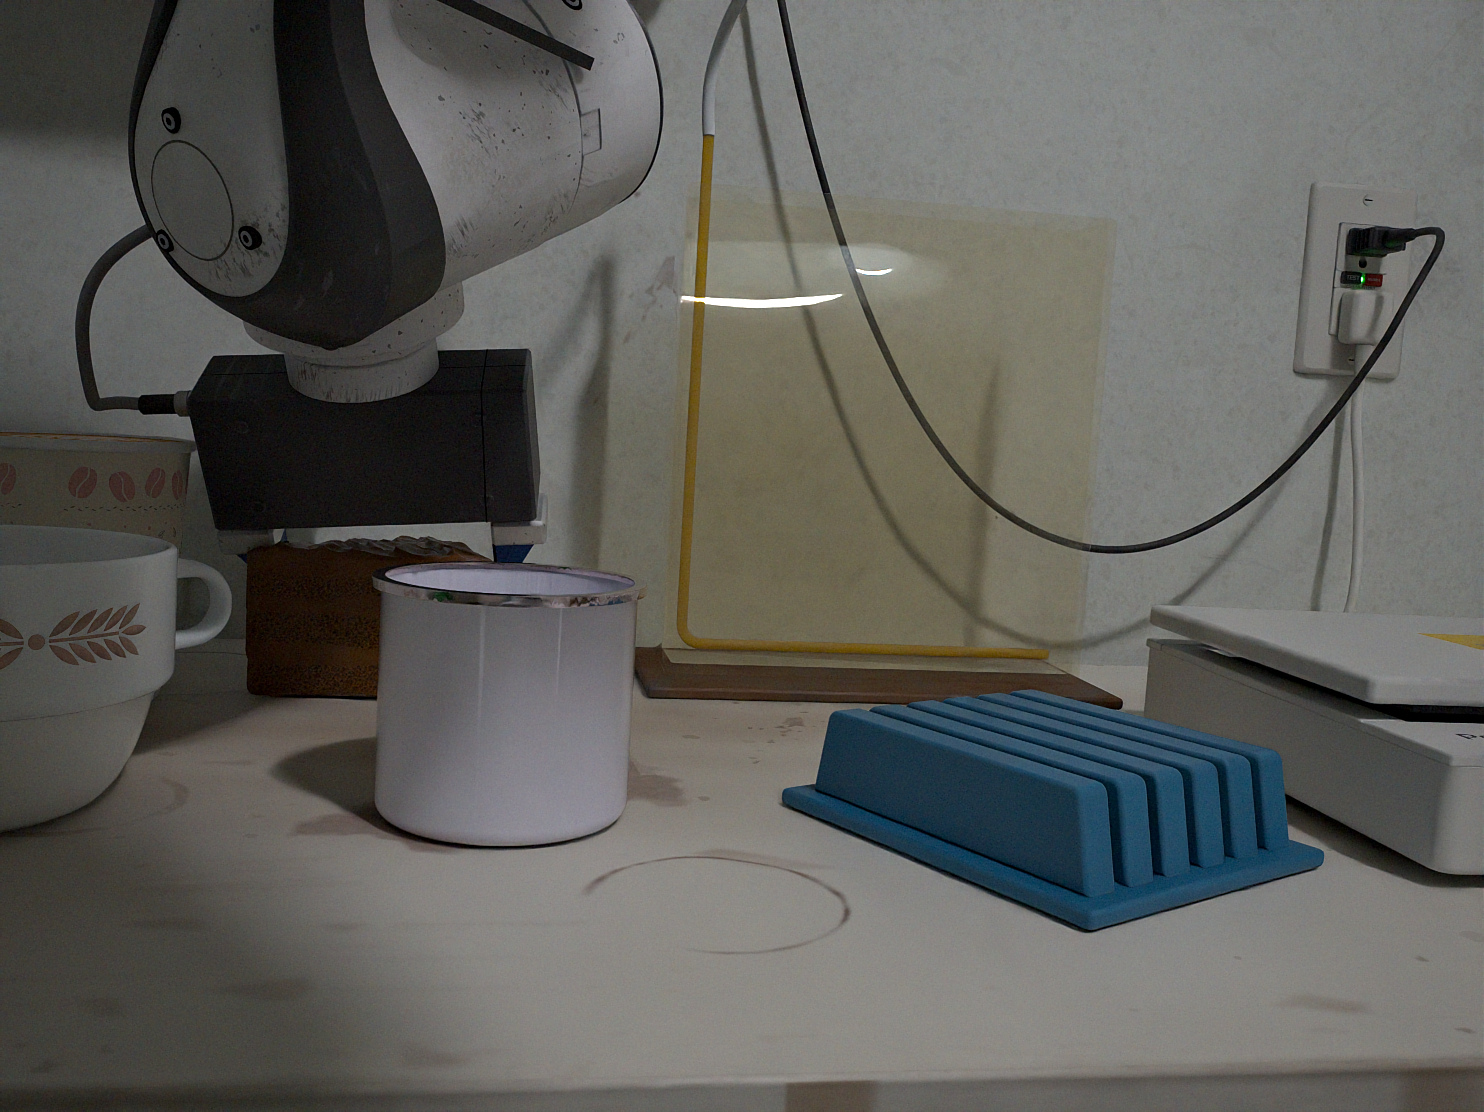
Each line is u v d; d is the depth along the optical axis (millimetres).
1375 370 831
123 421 723
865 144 771
